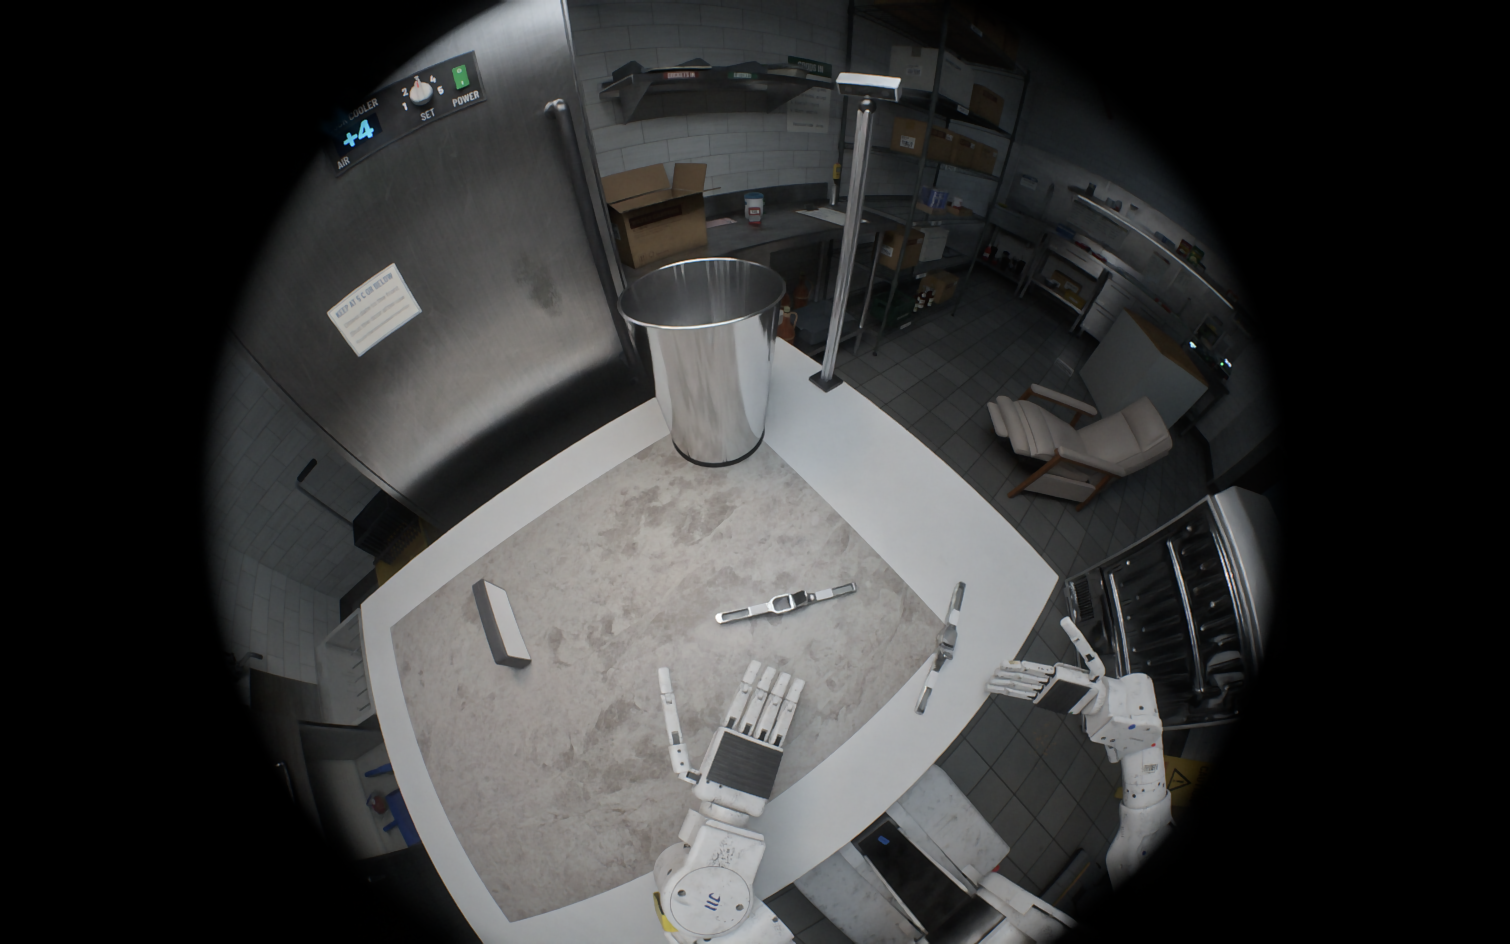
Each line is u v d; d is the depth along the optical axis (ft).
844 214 4.210
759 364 1.540
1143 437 3.304
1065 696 0.988
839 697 1.423
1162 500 4.627
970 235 8.563
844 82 0.823
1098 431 4.086
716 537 1.884
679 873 0.566
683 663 1.535
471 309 1.490
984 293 9.049
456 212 1.045
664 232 2.991
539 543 1.881
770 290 1.584
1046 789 2.478
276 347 0.656
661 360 1.407
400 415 1.539
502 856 0.896
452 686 1.388
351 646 3.143
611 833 1.064
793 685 1.195
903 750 1.260
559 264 1.670
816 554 1.813
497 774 1.160
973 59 2.468
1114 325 5.225
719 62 2.275
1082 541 4.357
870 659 1.509
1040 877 1.714
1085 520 4.562
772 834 1.087
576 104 0.969
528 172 1.136
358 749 2.115
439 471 2.007
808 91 3.038
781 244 3.534
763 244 3.405
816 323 6.218
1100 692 0.883
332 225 0.585
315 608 2.984
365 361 1.168
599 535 1.904
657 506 1.996
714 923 0.469
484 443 2.164
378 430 1.464
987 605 1.599
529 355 1.977
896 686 1.427
